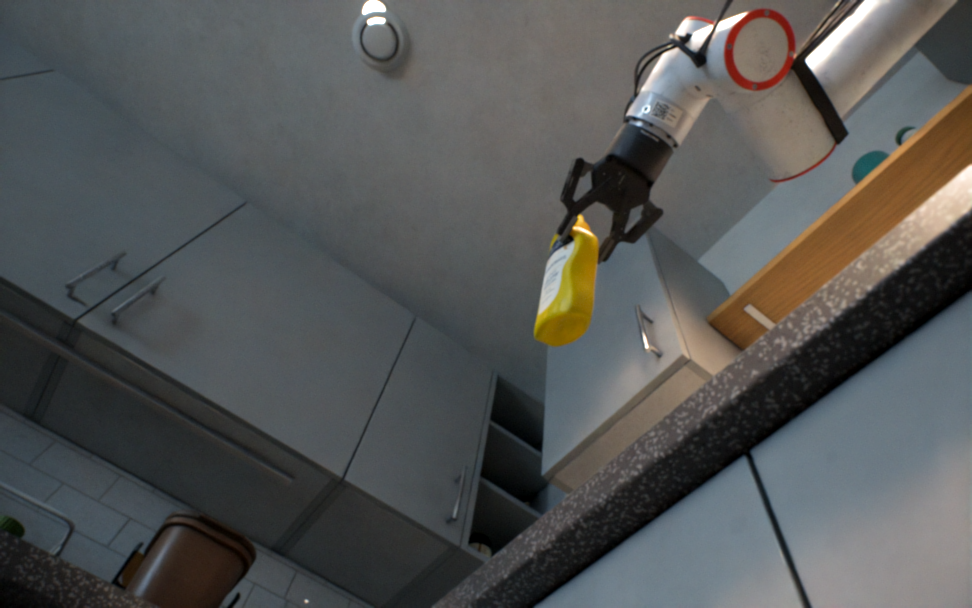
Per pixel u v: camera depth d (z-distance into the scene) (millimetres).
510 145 1853
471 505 1466
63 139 1477
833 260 1202
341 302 1715
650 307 1269
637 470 441
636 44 1683
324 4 1714
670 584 400
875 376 362
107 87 1892
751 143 686
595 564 480
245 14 1748
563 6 1656
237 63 1817
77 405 1257
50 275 1186
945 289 348
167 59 1832
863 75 666
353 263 2105
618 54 1700
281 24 1752
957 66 1324
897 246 357
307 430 1313
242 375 1308
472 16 1691
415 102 1820
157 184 1577
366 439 1403
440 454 1525
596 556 484
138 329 1225
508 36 1706
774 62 623
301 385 1395
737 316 1283
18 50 1608
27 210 1261
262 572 1369
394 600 1464
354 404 1459
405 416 1544
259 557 1389
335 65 1792
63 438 1303
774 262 1225
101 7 1779
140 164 1591
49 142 1440
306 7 1723
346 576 1438
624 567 449
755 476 399
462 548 1352
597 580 466
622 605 426
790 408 398
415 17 1707
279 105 1865
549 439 1295
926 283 347
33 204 1281
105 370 1194
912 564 281
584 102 1771
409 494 1367
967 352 322
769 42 617
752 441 414
